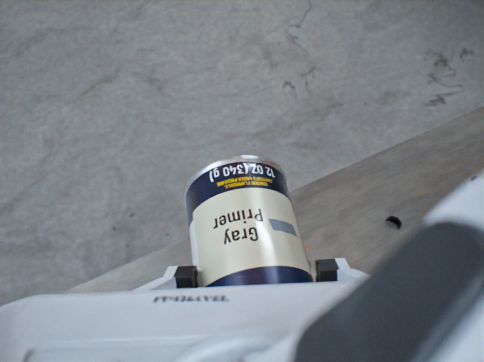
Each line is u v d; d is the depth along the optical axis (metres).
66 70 1.706
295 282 0.209
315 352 0.057
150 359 0.132
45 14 1.843
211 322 0.147
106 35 1.774
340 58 1.660
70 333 0.146
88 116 1.607
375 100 1.570
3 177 1.515
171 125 1.570
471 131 0.474
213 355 0.111
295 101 1.586
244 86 1.627
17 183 1.502
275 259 0.213
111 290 0.421
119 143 1.549
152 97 1.628
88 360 0.111
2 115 1.629
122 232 1.405
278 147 1.508
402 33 1.696
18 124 1.608
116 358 0.112
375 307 0.057
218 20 1.776
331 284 0.169
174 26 1.775
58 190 1.482
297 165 1.474
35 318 0.157
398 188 0.450
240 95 1.611
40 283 1.347
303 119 1.551
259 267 0.209
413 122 1.522
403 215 0.437
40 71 1.711
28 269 1.368
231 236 0.221
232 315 0.150
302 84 1.617
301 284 0.171
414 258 0.057
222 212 0.231
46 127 1.596
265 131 1.539
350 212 0.442
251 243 0.217
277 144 1.513
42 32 1.800
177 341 0.140
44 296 0.175
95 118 1.601
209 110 1.589
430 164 0.460
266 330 0.114
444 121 1.517
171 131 1.559
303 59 1.667
